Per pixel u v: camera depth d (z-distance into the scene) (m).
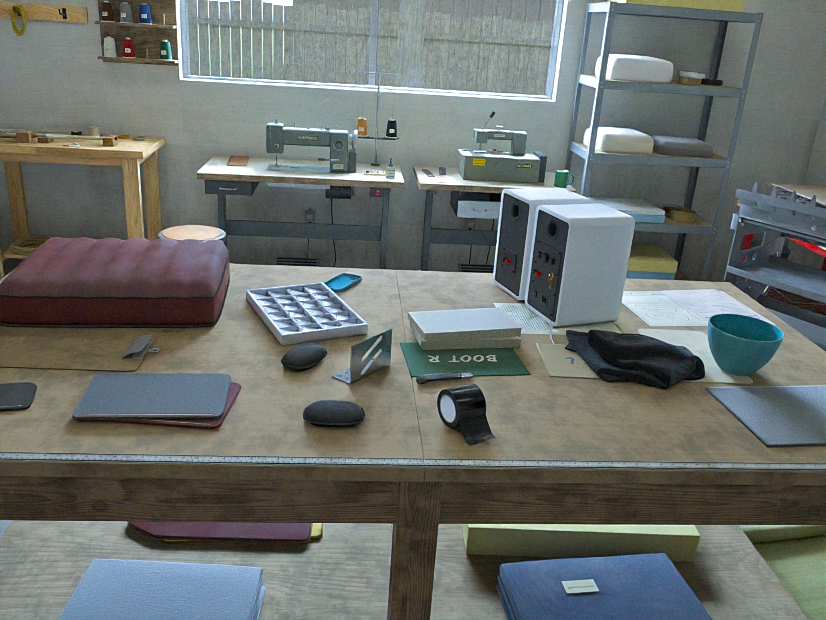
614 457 1.511
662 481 1.485
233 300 2.184
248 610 1.854
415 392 1.720
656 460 1.510
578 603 1.931
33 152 4.203
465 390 1.566
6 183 4.799
